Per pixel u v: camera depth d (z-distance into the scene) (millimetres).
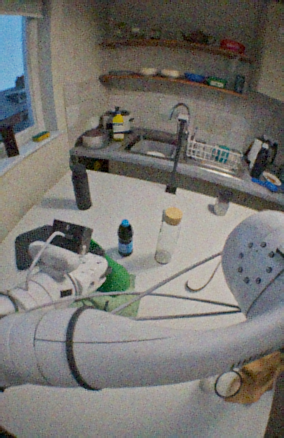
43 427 234
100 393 353
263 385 315
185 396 351
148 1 603
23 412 253
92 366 82
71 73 814
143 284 616
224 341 75
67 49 663
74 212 840
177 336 89
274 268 96
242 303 118
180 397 350
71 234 281
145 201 915
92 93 1111
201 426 271
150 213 858
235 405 306
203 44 688
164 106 1285
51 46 555
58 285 240
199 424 277
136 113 1396
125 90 1260
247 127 1164
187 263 681
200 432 255
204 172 991
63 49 638
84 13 554
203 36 668
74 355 86
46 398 311
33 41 505
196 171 990
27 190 882
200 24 679
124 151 1106
